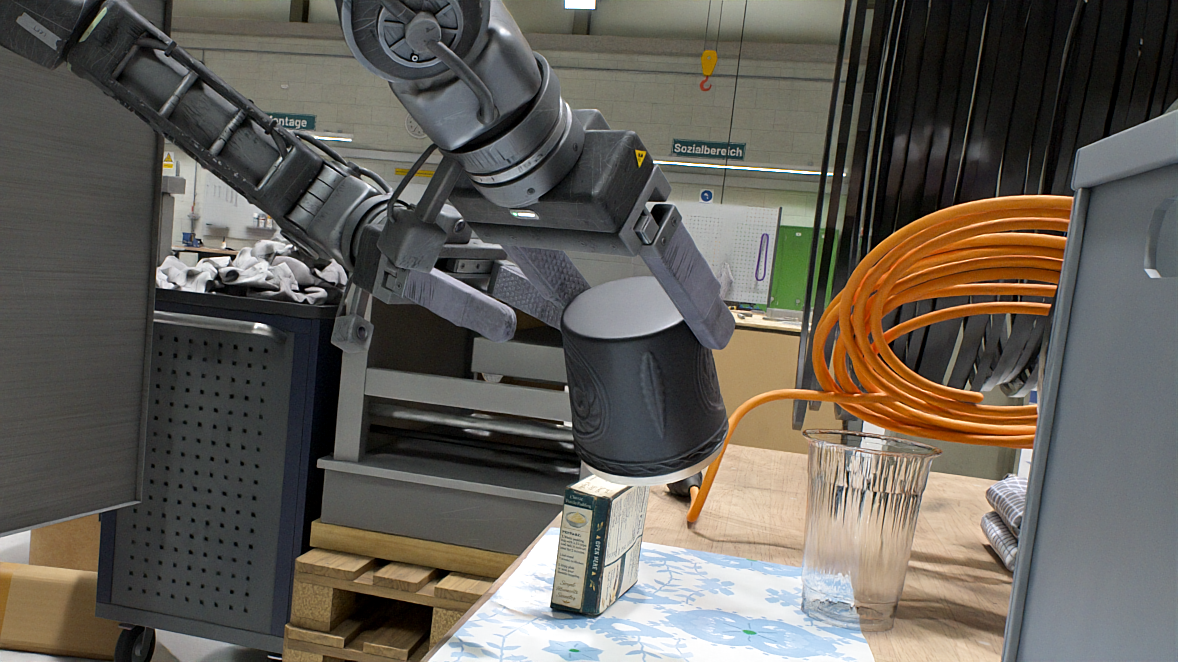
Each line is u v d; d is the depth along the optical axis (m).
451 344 3.218
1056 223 0.845
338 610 2.436
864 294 0.945
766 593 0.876
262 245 2.810
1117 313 0.463
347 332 0.872
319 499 2.595
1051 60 2.260
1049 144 3.352
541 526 2.379
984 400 6.145
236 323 2.429
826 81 13.334
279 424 2.519
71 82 2.137
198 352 2.559
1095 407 0.475
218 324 2.438
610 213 0.553
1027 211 0.843
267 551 2.554
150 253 2.408
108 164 2.256
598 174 0.551
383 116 14.924
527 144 0.540
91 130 2.201
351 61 14.982
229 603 2.591
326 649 2.382
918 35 2.314
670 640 0.740
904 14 3.354
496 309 0.727
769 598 0.863
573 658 0.688
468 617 0.749
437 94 0.516
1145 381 0.423
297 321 2.482
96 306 2.278
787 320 4.435
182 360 2.572
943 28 2.331
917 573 0.992
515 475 2.516
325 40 15.057
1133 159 0.453
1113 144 0.481
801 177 13.551
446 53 0.483
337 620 2.438
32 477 2.180
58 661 2.838
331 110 15.117
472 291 0.745
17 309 2.088
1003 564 1.061
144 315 2.417
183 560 2.615
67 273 2.192
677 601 0.830
